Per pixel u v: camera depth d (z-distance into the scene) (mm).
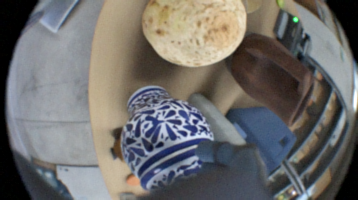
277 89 171
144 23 116
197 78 268
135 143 139
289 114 161
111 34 147
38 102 664
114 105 220
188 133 143
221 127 228
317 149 1050
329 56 610
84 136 1228
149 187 136
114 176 368
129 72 197
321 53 754
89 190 1220
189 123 151
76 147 1249
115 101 217
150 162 134
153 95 201
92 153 1440
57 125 949
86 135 1236
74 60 754
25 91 435
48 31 404
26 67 331
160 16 99
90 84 175
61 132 1021
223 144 80
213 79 289
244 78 219
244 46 209
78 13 529
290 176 1151
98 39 141
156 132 138
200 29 100
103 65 169
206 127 166
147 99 191
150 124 143
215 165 91
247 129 341
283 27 247
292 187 1075
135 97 211
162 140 135
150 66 208
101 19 125
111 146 278
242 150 57
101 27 133
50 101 777
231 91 347
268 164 277
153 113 150
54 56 604
